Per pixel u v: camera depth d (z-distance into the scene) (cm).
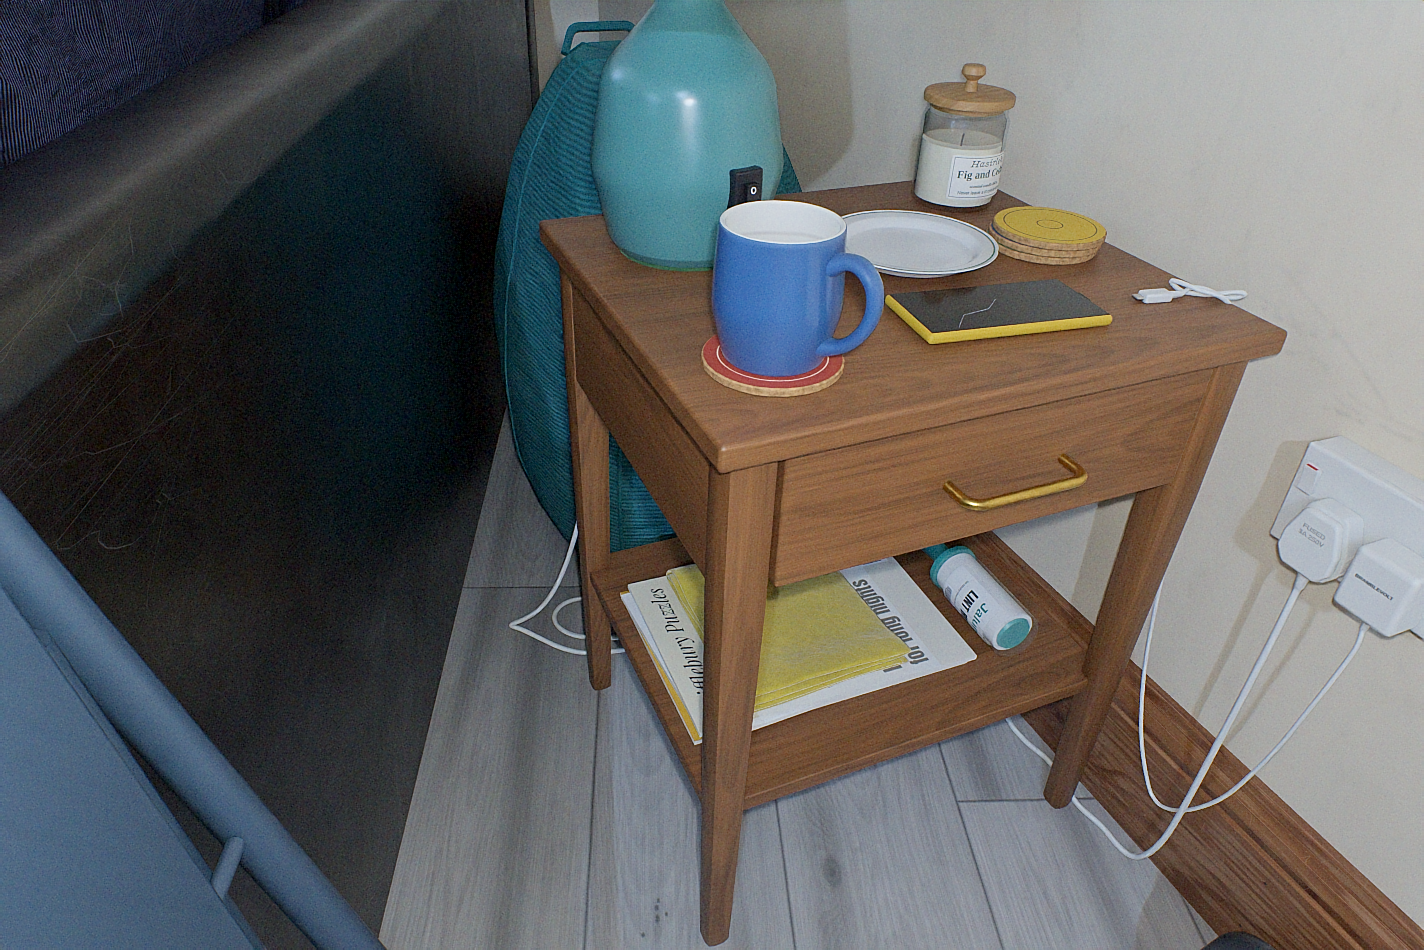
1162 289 75.3
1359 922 77.7
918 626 96.5
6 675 28.3
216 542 52.7
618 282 74.8
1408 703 72.1
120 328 43.2
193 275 50.1
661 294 73.2
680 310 70.9
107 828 31.7
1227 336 70.3
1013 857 98.0
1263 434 78.8
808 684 88.2
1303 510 70.4
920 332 67.8
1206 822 90.2
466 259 124.9
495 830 98.6
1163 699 93.8
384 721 85.8
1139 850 99.2
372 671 82.2
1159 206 83.8
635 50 70.1
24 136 56.9
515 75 171.2
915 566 106.6
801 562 65.3
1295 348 74.8
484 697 113.3
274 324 60.9
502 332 128.9
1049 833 100.5
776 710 86.8
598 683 114.0
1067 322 69.6
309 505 67.1
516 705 112.4
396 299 90.3
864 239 82.3
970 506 65.1
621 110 70.6
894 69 114.8
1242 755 87.3
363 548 79.7
